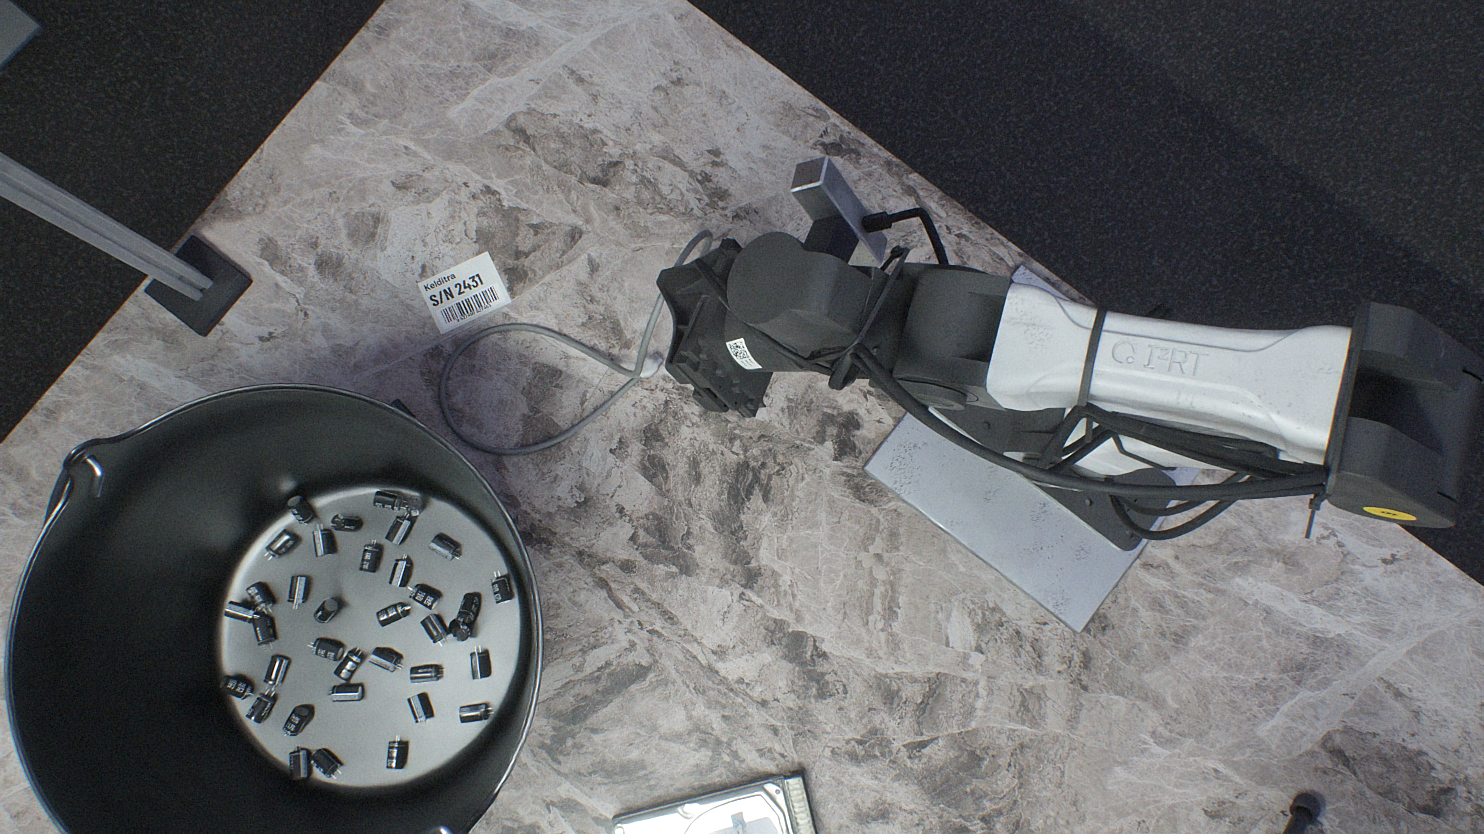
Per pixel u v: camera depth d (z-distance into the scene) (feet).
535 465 3.624
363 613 3.556
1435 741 3.535
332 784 3.496
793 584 3.583
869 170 3.735
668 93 3.763
